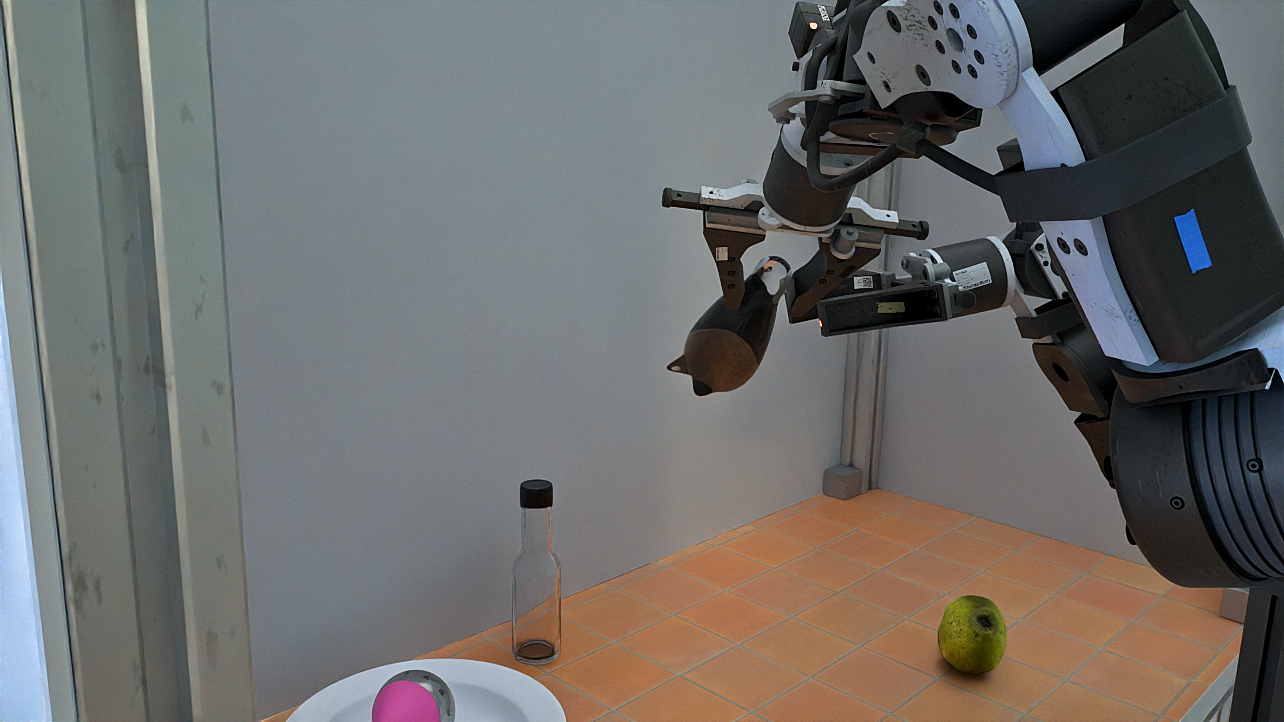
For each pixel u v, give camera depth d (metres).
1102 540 1.257
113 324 0.221
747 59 1.179
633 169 1.079
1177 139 0.374
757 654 1.003
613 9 1.023
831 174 0.627
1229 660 1.010
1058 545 1.281
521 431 1.029
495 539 1.028
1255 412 0.406
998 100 0.389
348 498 0.900
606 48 1.025
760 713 0.902
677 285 1.158
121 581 0.230
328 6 0.813
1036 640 1.041
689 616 1.077
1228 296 0.392
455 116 0.913
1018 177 0.407
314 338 0.852
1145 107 0.373
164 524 0.244
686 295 1.171
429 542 0.970
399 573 0.952
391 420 0.918
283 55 0.794
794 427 1.368
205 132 0.227
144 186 0.224
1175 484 0.419
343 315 0.867
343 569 0.908
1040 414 1.289
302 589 0.882
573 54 0.997
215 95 0.762
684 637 1.033
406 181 0.889
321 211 0.837
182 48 0.221
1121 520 1.238
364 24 0.837
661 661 0.986
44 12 0.201
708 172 1.163
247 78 0.777
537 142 0.983
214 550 0.244
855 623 1.069
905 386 1.417
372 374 0.896
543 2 0.961
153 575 0.244
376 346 0.895
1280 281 0.395
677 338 1.173
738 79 1.174
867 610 1.098
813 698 0.928
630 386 1.131
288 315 0.832
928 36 0.408
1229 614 1.093
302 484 0.866
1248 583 0.432
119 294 0.228
